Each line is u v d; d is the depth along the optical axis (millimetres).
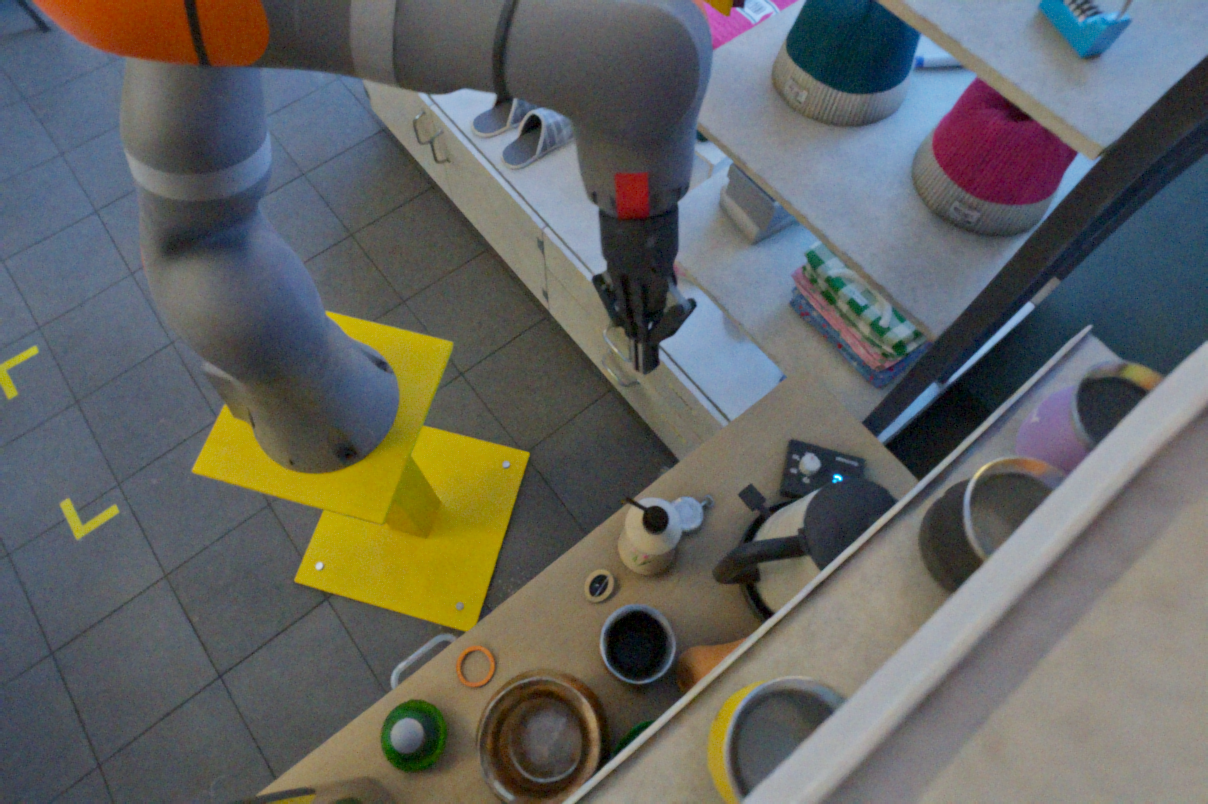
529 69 540
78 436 2001
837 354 1216
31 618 1801
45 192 2354
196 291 824
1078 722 133
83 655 1764
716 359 1579
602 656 869
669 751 497
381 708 900
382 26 550
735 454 1037
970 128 857
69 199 2343
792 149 987
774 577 866
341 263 2237
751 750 489
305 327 887
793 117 1010
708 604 952
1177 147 921
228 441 1210
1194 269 1311
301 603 1820
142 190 719
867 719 131
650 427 2015
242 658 1764
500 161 1805
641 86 539
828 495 787
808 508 784
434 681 913
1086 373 506
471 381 2073
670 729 503
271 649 1774
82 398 2050
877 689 143
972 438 583
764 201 1205
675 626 941
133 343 2122
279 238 906
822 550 762
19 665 1757
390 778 867
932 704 134
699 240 1311
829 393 1077
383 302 2180
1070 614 141
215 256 832
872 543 556
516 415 2030
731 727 413
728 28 1430
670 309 684
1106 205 604
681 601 954
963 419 2028
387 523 1827
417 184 2364
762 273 1282
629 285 718
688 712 507
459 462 1959
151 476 1954
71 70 2582
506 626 940
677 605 951
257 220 884
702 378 1560
